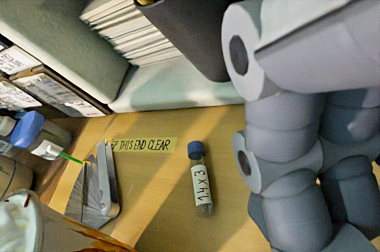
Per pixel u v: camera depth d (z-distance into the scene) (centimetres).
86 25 30.5
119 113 36.6
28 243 13.2
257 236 18.7
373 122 6.0
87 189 31.4
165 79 29.9
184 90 27.1
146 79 32.2
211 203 21.0
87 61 30.6
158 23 19.3
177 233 22.6
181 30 19.2
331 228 6.0
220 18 18.9
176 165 26.2
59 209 34.1
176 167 26.1
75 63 29.5
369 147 6.7
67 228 15.7
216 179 22.9
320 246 5.8
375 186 6.6
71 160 38.1
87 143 37.8
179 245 21.9
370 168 6.7
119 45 31.1
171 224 23.3
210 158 24.3
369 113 5.8
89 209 29.9
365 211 6.4
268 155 5.5
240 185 21.3
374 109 5.8
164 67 31.1
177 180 25.3
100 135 36.8
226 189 21.9
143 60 32.5
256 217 7.8
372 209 6.4
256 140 5.4
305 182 5.8
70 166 37.5
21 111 55.8
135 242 24.7
